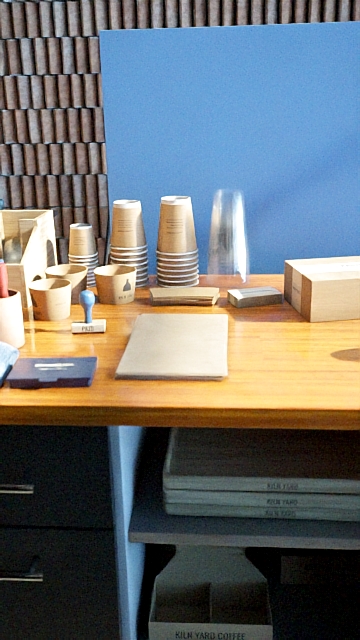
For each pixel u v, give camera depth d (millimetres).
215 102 1424
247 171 1466
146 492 1049
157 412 814
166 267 1318
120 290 1213
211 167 1470
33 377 866
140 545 1104
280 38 1373
